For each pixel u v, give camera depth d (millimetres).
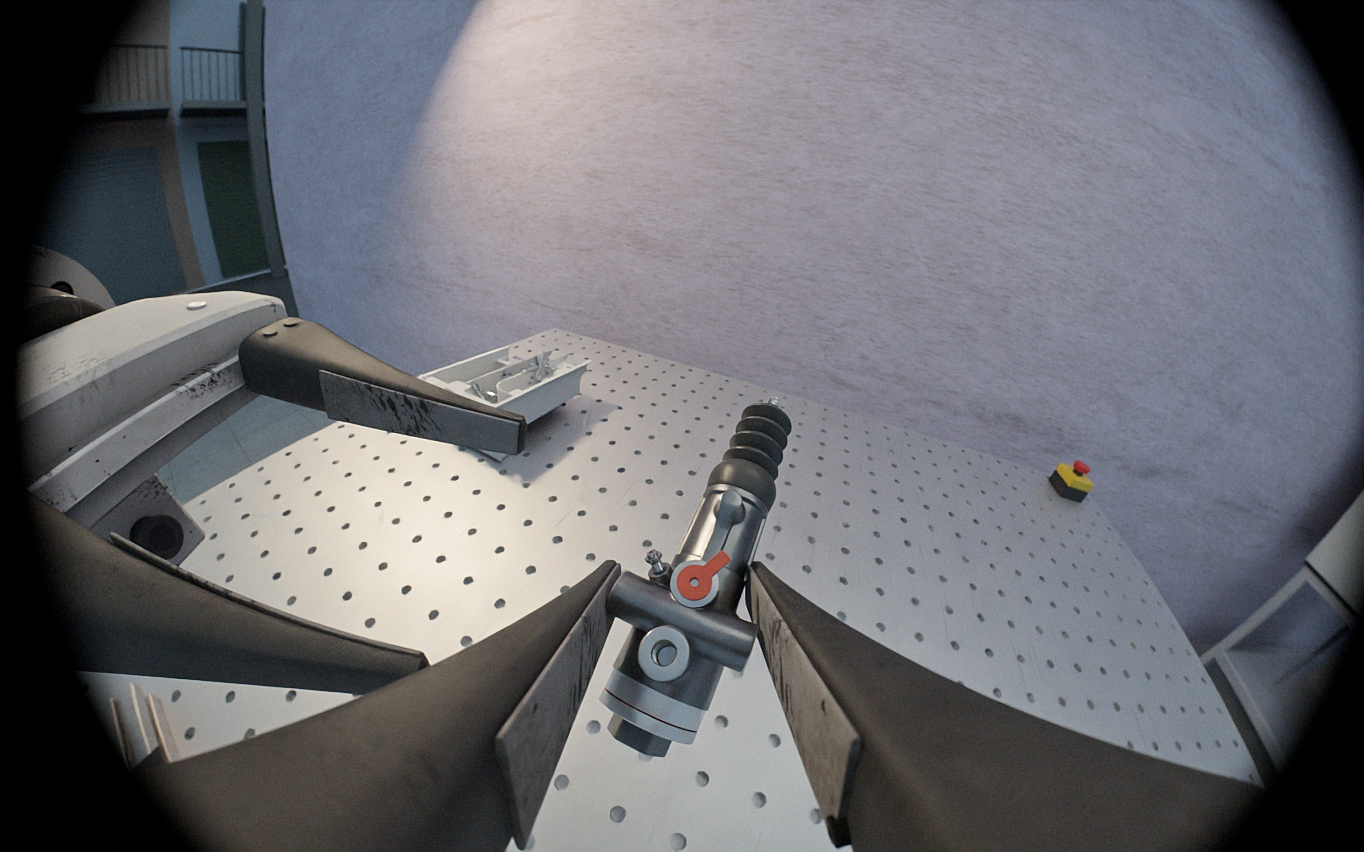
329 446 425
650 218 884
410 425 84
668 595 66
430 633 258
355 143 1091
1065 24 383
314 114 1101
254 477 324
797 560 420
